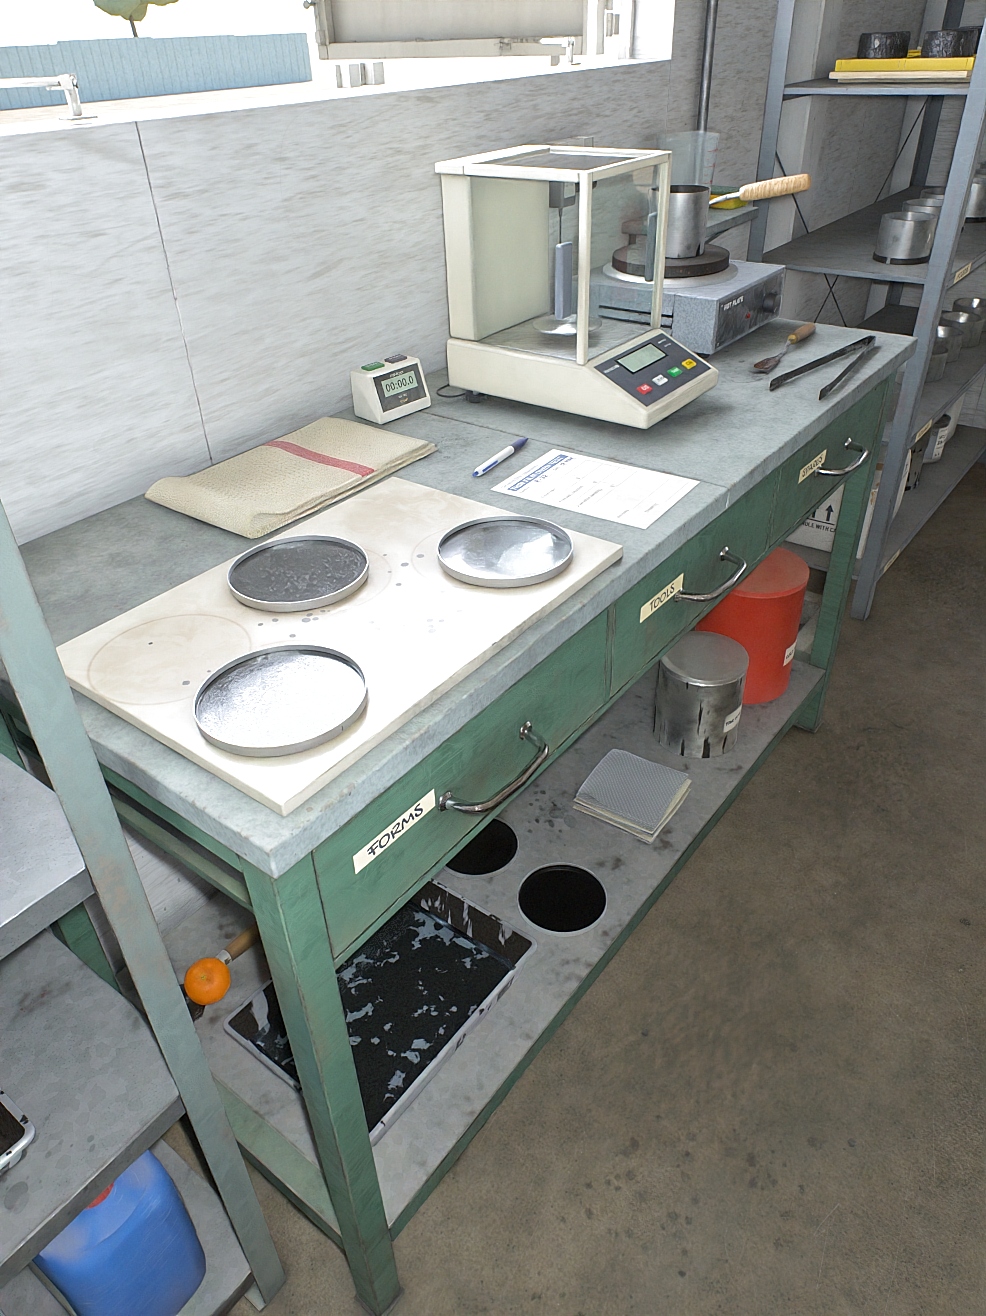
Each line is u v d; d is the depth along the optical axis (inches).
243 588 36.04
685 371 50.88
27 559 40.19
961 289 119.61
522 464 46.80
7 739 41.94
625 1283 46.04
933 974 59.94
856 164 107.16
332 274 51.15
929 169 115.60
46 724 25.12
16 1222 31.55
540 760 35.42
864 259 82.80
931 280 76.06
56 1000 38.71
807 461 54.76
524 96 58.80
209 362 46.72
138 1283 38.70
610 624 40.34
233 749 27.96
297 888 28.25
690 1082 54.49
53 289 39.44
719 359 59.61
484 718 34.26
